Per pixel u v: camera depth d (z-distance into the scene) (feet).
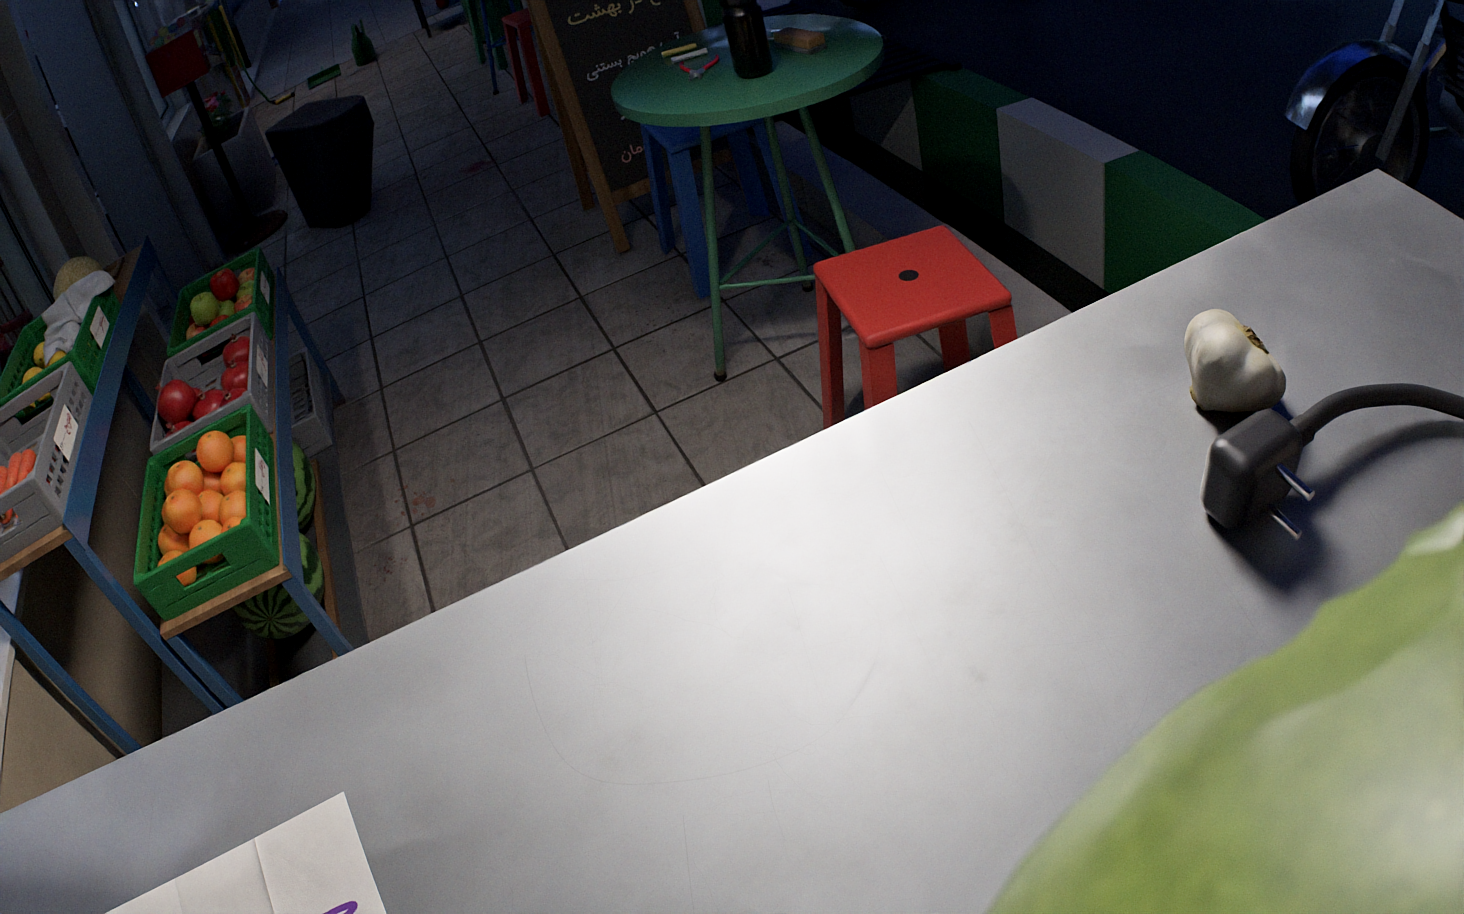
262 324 6.260
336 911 0.899
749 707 1.024
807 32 5.671
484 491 6.887
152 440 5.143
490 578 6.215
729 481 1.289
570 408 7.393
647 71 5.985
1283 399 1.185
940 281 5.211
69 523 3.769
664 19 8.211
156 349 7.939
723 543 1.209
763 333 7.600
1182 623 0.976
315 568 5.504
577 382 7.626
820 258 8.259
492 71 13.576
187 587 4.339
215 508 4.713
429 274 9.637
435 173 11.825
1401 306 1.271
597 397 7.423
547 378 7.763
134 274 5.926
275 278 7.178
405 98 15.056
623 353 7.784
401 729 1.082
